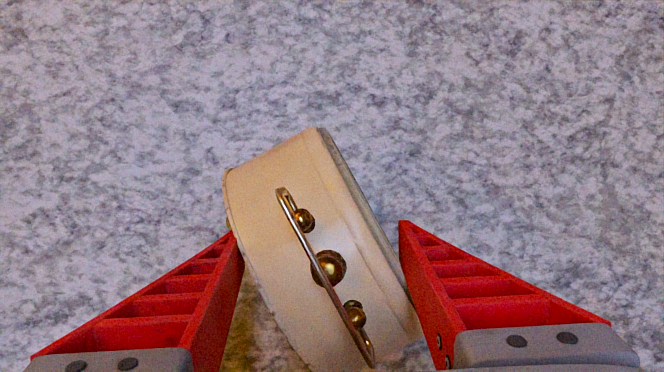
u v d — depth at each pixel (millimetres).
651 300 323
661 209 326
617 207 324
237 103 307
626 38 330
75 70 300
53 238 294
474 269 166
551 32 326
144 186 300
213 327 150
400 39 317
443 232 314
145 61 303
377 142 313
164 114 303
